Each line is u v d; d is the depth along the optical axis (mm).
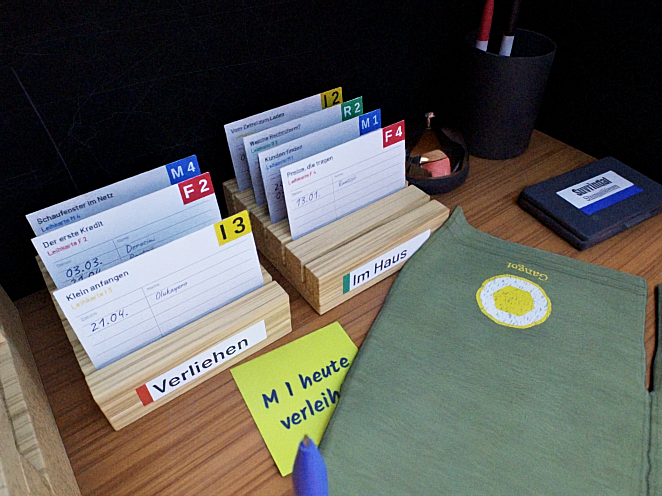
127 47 293
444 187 421
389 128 343
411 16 417
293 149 331
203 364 280
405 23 418
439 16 437
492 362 294
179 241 255
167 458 257
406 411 267
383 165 356
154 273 255
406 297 333
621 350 299
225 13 319
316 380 291
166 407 279
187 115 343
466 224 377
